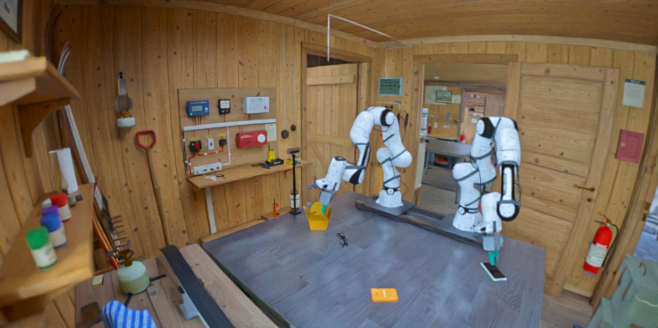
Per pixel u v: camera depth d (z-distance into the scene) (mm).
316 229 1564
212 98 1737
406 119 2780
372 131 3183
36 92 369
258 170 1954
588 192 1543
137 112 1416
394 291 1016
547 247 1875
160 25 1352
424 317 888
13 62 197
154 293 803
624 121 1362
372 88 2990
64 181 619
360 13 1855
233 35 1718
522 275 1075
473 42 2105
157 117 1516
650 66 1103
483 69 3785
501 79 4546
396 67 2755
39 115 537
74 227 449
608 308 809
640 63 1156
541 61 1733
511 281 1042
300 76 2242
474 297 969
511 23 1580
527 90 1812
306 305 962
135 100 1387
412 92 2686
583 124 1498
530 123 1855
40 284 273
